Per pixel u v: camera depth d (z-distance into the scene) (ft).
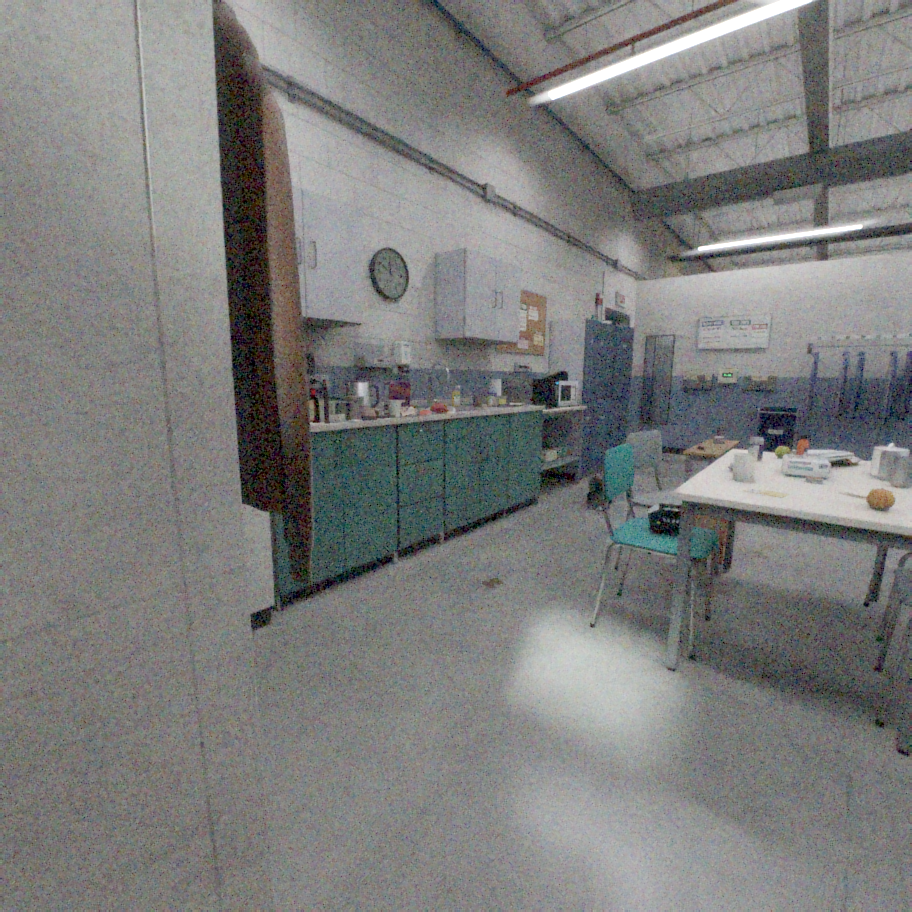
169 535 1.756
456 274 11.589
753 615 7.418
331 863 3.543
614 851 3.654
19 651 1.438
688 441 23.330
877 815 3.927
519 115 14.200
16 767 1.458
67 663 1.541
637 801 4.103
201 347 1.772
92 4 1.393
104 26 1.424
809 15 10.325
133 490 1.645
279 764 4.472
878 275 18.079
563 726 5.016
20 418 1.384
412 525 9.604
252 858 2.192
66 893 1.598
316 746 4.704
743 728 4.977
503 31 13.133
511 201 14.201
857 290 18.542
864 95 17.656
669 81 17.108
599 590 6.923
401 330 11.348
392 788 4.226
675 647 5.900
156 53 1.541
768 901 3.271
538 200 15.593
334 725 4.999
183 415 1.749
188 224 1.686
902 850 3.614
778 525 5.059
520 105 14.184
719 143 21.181
